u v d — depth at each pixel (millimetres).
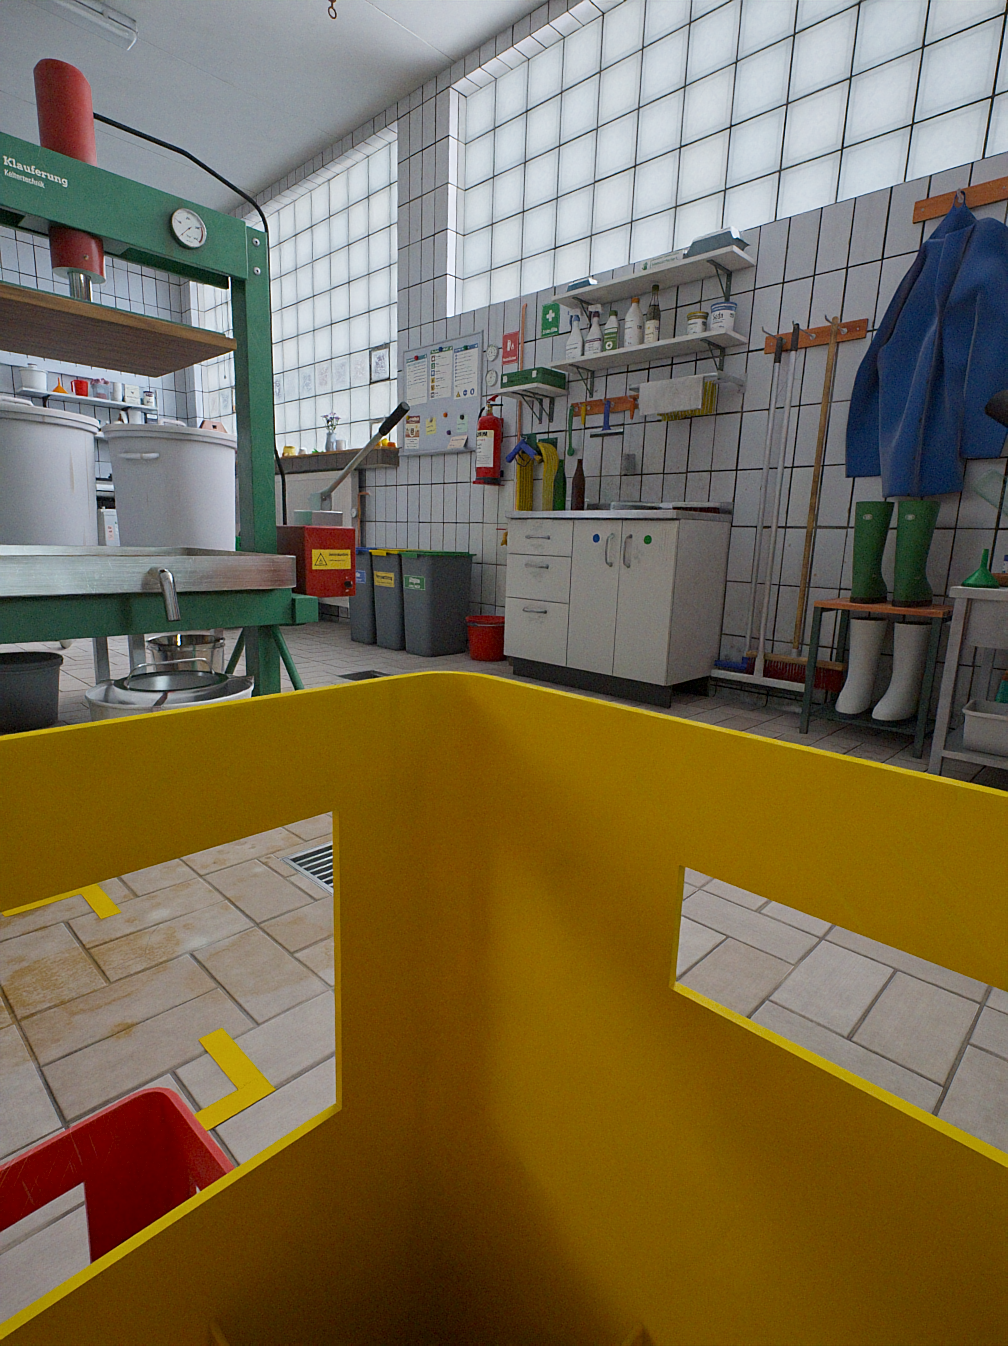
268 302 2167
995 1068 991
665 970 199
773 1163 182
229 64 4101
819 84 2839
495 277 4157
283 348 5892
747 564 3139
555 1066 235
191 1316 212
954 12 2515
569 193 3736
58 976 1126
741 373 3061
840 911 163
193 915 1312
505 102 3958
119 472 2608
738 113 3073
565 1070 232
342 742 219
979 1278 151
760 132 3018
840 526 2849
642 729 195
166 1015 1044
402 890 248
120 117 4672
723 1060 189
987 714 2003
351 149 4769
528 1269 257
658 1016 203
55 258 1789
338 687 216
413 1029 264
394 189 4692
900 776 151
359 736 224
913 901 151
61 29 3870
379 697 227
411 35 3812
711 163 3180
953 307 2393
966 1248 152
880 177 2725
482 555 4324
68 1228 728
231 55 4023
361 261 5027
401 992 256
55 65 1705
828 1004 1115
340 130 4726
